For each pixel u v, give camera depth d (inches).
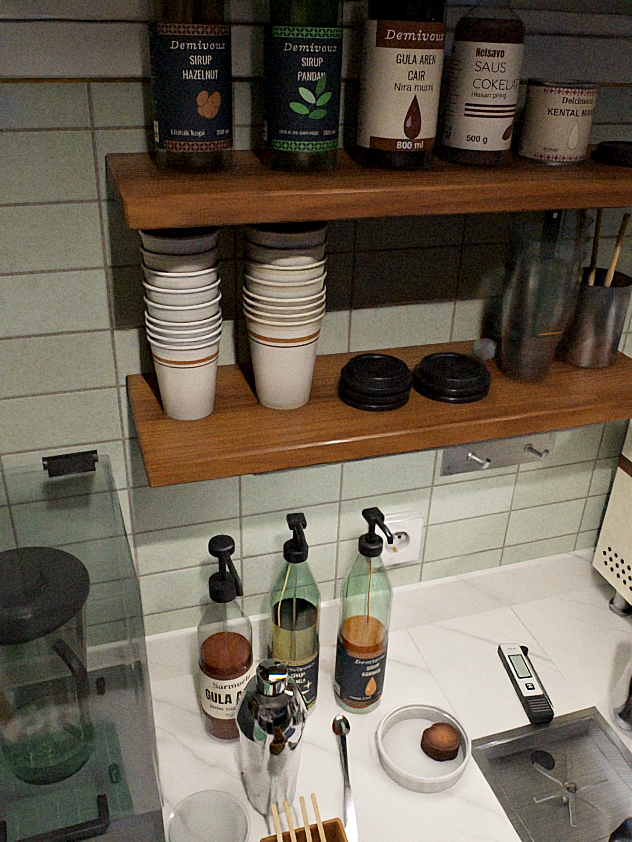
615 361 39.73
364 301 38.61
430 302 39.83
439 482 45.96
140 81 30.63
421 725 43.54
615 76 36.60
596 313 37.39
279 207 26.20
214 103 27.22
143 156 31.07
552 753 43.81
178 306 29.87
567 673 47.60
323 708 44.70
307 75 27.24
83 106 30.48
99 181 32.02
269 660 35.63
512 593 52.30
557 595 54.01
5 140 30.18
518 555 51.29
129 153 31.60
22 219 31.78
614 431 48.55
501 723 44.09
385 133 29.26
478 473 46.60
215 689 40.18
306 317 31.56
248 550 43.89
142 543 41.40
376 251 37.51
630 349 45.69
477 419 33.61
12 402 35.40
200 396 32.25
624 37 35.89
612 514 49.58
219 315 31.18
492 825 38.43
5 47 28.36
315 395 35.16
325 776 40.70
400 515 45.75
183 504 41.02
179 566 42.91
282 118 28.10
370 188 26.98
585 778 42.39
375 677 43.07
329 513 44.45
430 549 48.41
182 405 32.26
